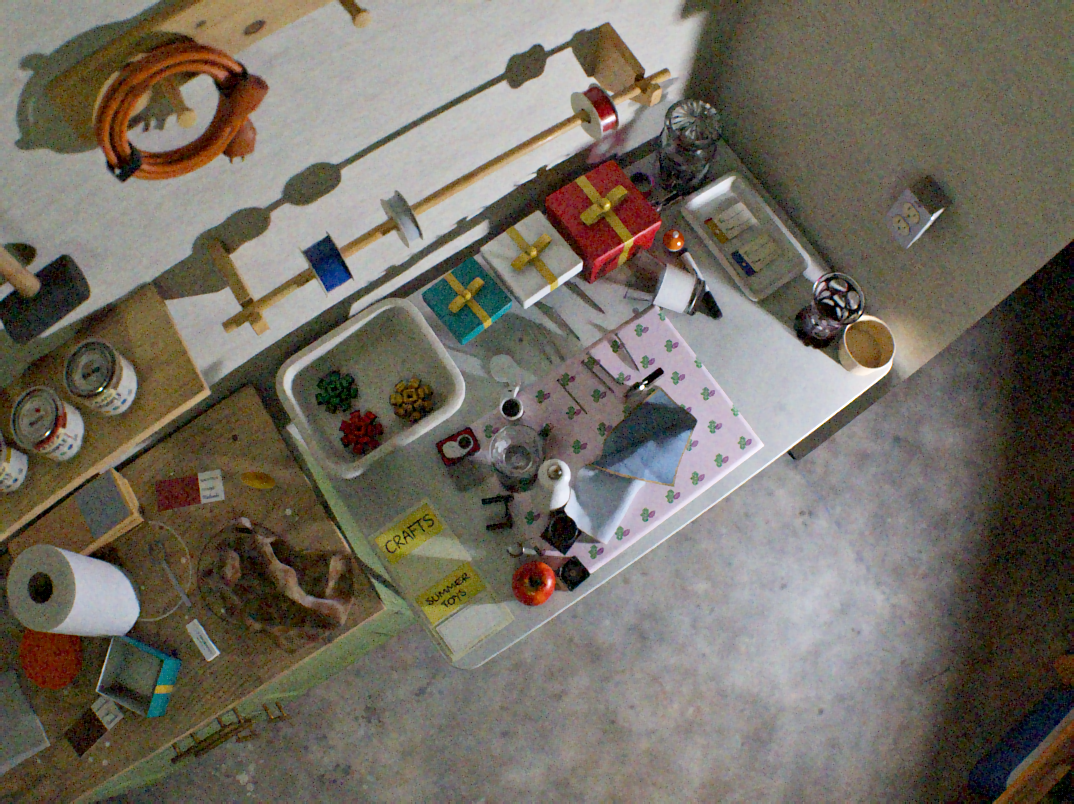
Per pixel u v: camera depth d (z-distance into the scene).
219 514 1.325
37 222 0.781
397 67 0.955
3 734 1.199
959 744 1.935
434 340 1.353
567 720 1.961
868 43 1.074
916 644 2.012
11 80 0.612
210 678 1.251
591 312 1.450
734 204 1.511
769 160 1.489
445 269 1.516
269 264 1.151
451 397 1.329
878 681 1.987
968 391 2.205
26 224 0.771
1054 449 2.161
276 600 1.287
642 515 1.356
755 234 1.495
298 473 1.346
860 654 2.006
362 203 1.168
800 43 1.208
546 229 1.398
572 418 1.399
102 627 1.168
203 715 1.234
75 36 0.623
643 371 1.423
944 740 1.940
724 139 1.583
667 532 1.350
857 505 2.113
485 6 0.947
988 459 2.151
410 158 1.144
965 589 2.051
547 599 1.283
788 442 1.393
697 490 1.369
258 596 1.278
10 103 0.632
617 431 1.382
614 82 1.185
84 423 0.944
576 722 1.960
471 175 1.073
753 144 1.504
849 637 2.019
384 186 1.165
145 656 1.253
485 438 1.387
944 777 1.911
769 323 1.451
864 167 1.255
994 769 1.798
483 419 1.396
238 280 1.019
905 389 2.203
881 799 1.899
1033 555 2.076
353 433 1.350
